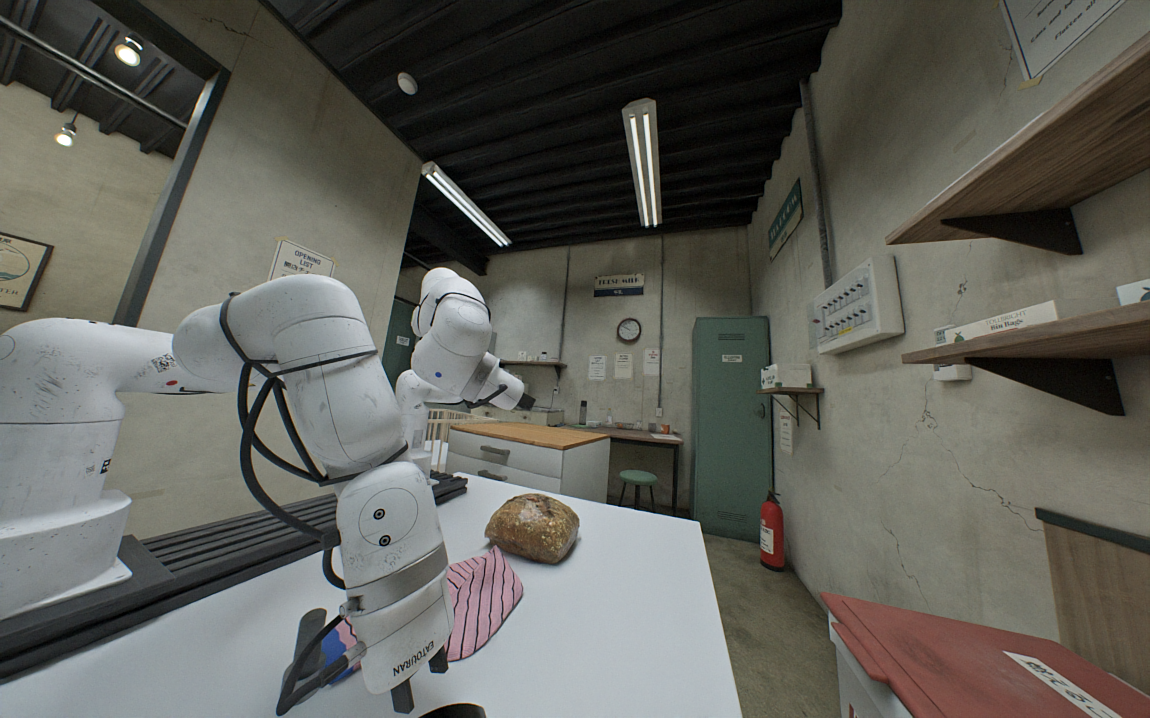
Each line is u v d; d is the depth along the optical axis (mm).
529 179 2424
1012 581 570
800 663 993
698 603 379
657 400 2837
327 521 451
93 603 236
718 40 1371
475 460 1419
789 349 1811
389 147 1449
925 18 790
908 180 872
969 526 667
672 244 3083
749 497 2010
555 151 2123
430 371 358
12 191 1765
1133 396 420
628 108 1674
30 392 232
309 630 228
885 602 919
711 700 247
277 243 1029
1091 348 398
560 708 233
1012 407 588
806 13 1236
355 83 1717
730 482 2070
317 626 232
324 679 164
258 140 963
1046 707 346
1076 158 404
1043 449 532
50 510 239
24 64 1650
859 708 469
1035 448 545
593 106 1787
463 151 2192
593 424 2776
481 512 633
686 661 287
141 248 779
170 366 315
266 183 990
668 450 2714
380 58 1571
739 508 2018
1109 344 373
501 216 2986
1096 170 419
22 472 227
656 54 1471
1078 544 471
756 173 2154
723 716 233
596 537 558
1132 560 409
